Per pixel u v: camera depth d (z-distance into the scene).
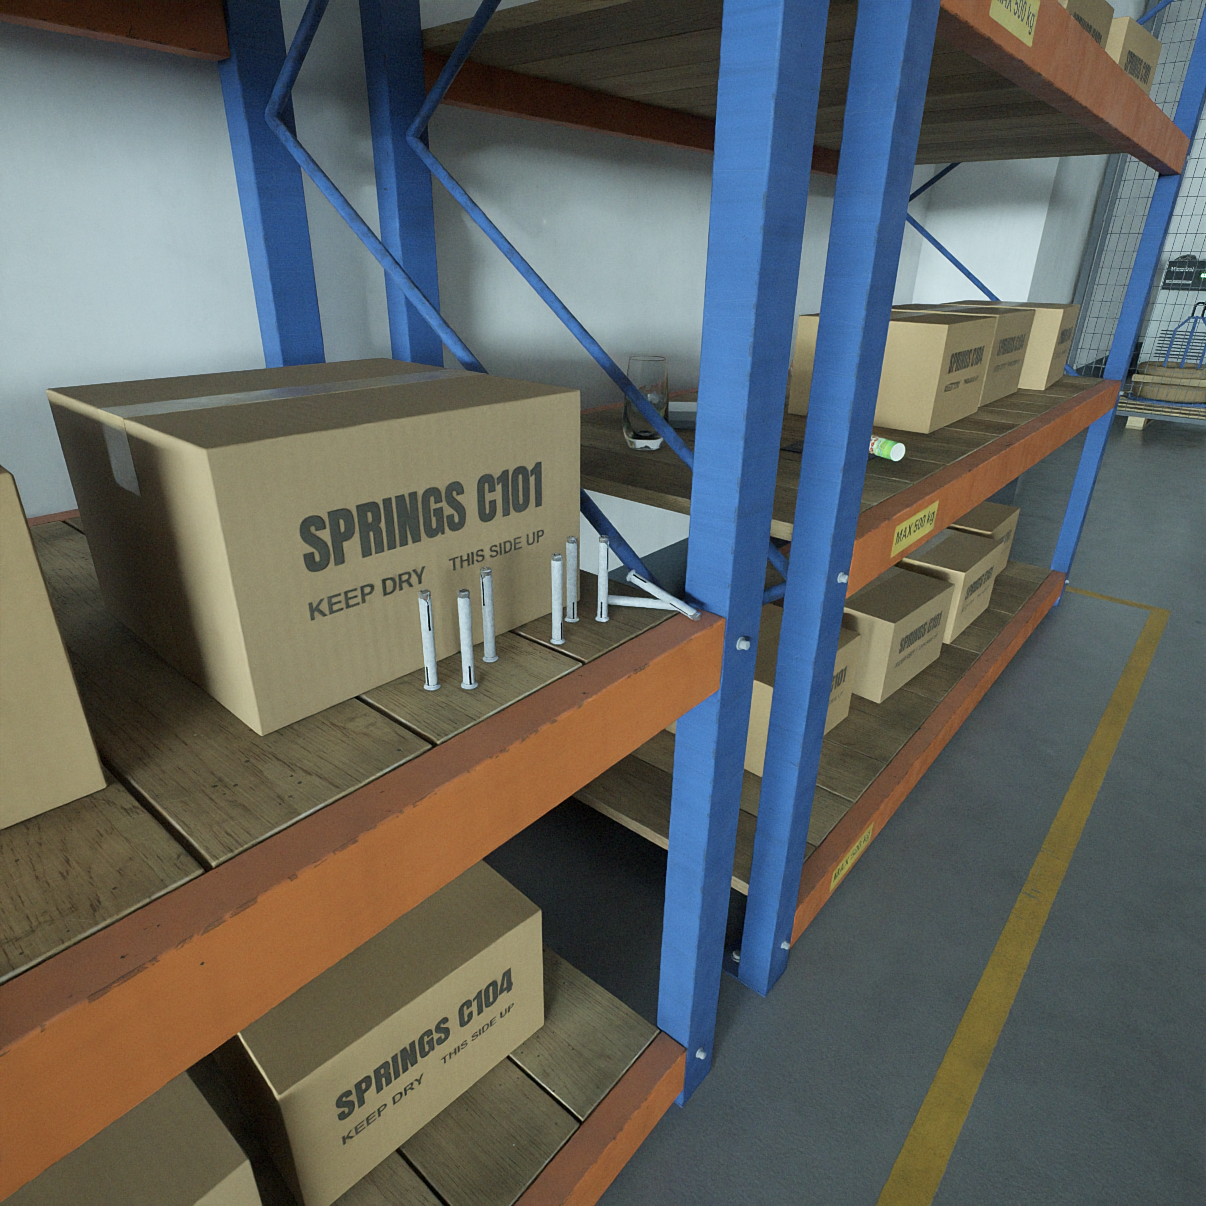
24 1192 0.630
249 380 0.681
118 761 0.503
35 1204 0.623
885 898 1.359
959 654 1.949
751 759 1.476
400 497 0.557
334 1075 0.748
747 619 0.756
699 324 2.025
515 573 0.668
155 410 0.548
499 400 0.608
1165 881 1.406
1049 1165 0.961
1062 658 2.193
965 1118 1.012
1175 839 1.510
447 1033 0.854
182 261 1.058
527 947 0.914
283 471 0.486
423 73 1.133
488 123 1.368
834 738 1.598
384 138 1.132
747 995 1.176
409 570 0.582
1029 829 1.530
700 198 1.883
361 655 0.572
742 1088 1.044
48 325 0.964
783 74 0.551
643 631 0.693
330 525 0.521
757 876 1.103
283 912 0.415
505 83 1.256
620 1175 0.943
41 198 0.924
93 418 0.565
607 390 1.816
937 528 1.182
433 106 1.095
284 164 1.020
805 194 0.619
